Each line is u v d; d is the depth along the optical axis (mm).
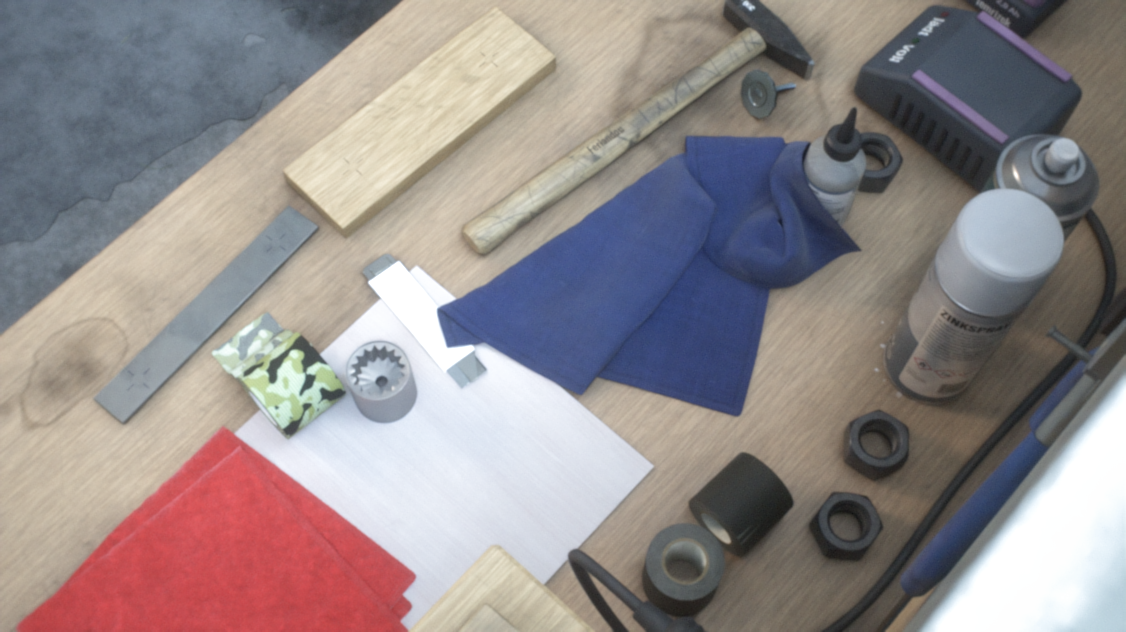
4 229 2022
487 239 980
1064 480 218
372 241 999
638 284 968
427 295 974
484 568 490
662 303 973
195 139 2093
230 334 966
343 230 987
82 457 926
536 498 913
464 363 952
